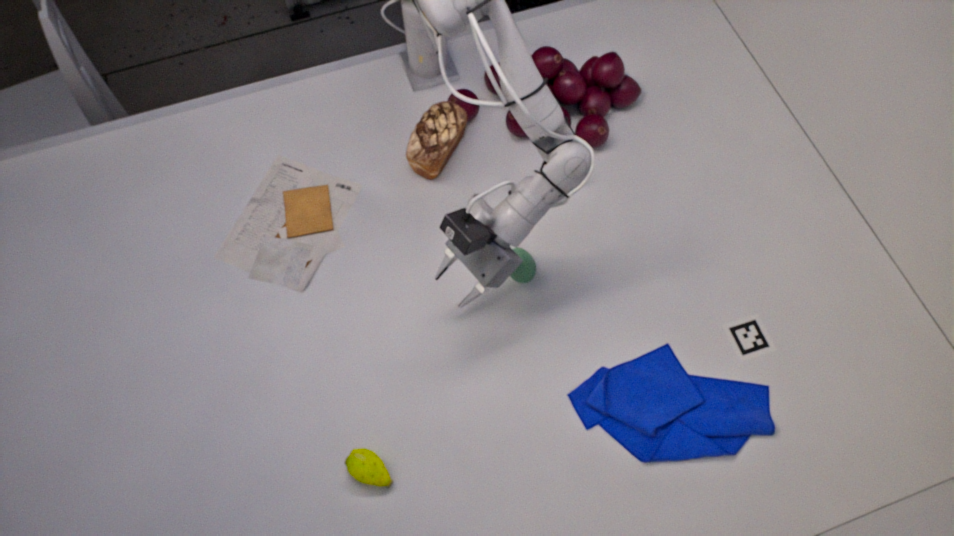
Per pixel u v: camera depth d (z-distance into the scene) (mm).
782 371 1284
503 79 907
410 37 1462
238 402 1255
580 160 1059
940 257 1267
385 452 1216
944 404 1257
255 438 1226
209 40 2661
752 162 1488
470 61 1610
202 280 1361
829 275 1371
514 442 1225
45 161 1483
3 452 1214
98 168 1476
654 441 1224
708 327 1321
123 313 1330
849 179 1434
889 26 1216
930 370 1285
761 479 1198
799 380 1276
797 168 1482
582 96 1466
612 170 1478
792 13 1444
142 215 1426
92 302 1340
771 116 1543
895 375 1281
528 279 1324
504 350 1300
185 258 1382
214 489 1188
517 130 1467
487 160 1488
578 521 1167
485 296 1348
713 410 1242
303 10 2731
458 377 1276
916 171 1258
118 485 1190
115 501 1179
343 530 1160
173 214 1427
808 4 1391
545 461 1210
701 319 1329
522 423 1240
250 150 1498
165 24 2696
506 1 2765
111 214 1426
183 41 2658
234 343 1304
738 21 1630
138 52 2633
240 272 1369
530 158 1491
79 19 2706
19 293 1348
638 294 1351
